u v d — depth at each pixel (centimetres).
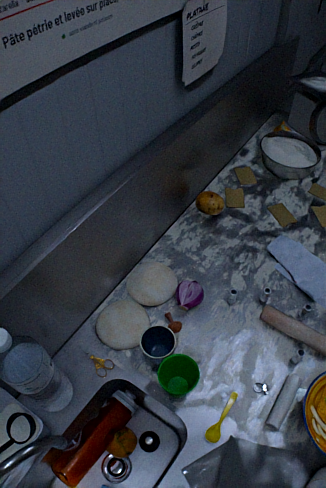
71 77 53.9
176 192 98.4
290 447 66.9
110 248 81.4
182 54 77.0
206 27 76.9
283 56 124.1
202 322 85.9
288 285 91.9
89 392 75.3
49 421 71.2
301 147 120.3
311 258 93.7
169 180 91.2
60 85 52.9
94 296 85.2
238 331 84.1
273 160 113.6
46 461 68.6
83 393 75.2
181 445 79.2
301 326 79.9
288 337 82.6
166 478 64.1
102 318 83.7
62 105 55.3
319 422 62.5
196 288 86.4
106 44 56.6
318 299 88.5
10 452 64.7
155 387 76.0
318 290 89.1
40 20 43.0
